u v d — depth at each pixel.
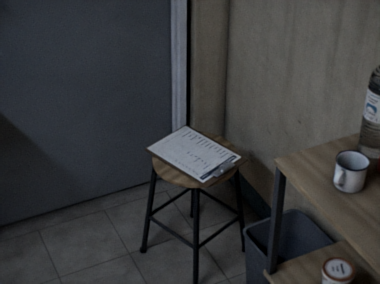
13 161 2.801
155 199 3.111
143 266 2.775
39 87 2.676
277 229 2.075
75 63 2.692
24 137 2.765
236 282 2.711
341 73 2.200
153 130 3.050
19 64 2.586
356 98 2.161
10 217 2.944
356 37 2.084
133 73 2.841
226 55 2.905
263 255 2.398
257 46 2.656
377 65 2.027
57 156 2.887
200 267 2.774
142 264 2.784
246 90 2.832
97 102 2.836
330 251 2.269
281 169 1.921
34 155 2.832
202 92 2.952
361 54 2.083
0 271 2.744
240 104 2.915
